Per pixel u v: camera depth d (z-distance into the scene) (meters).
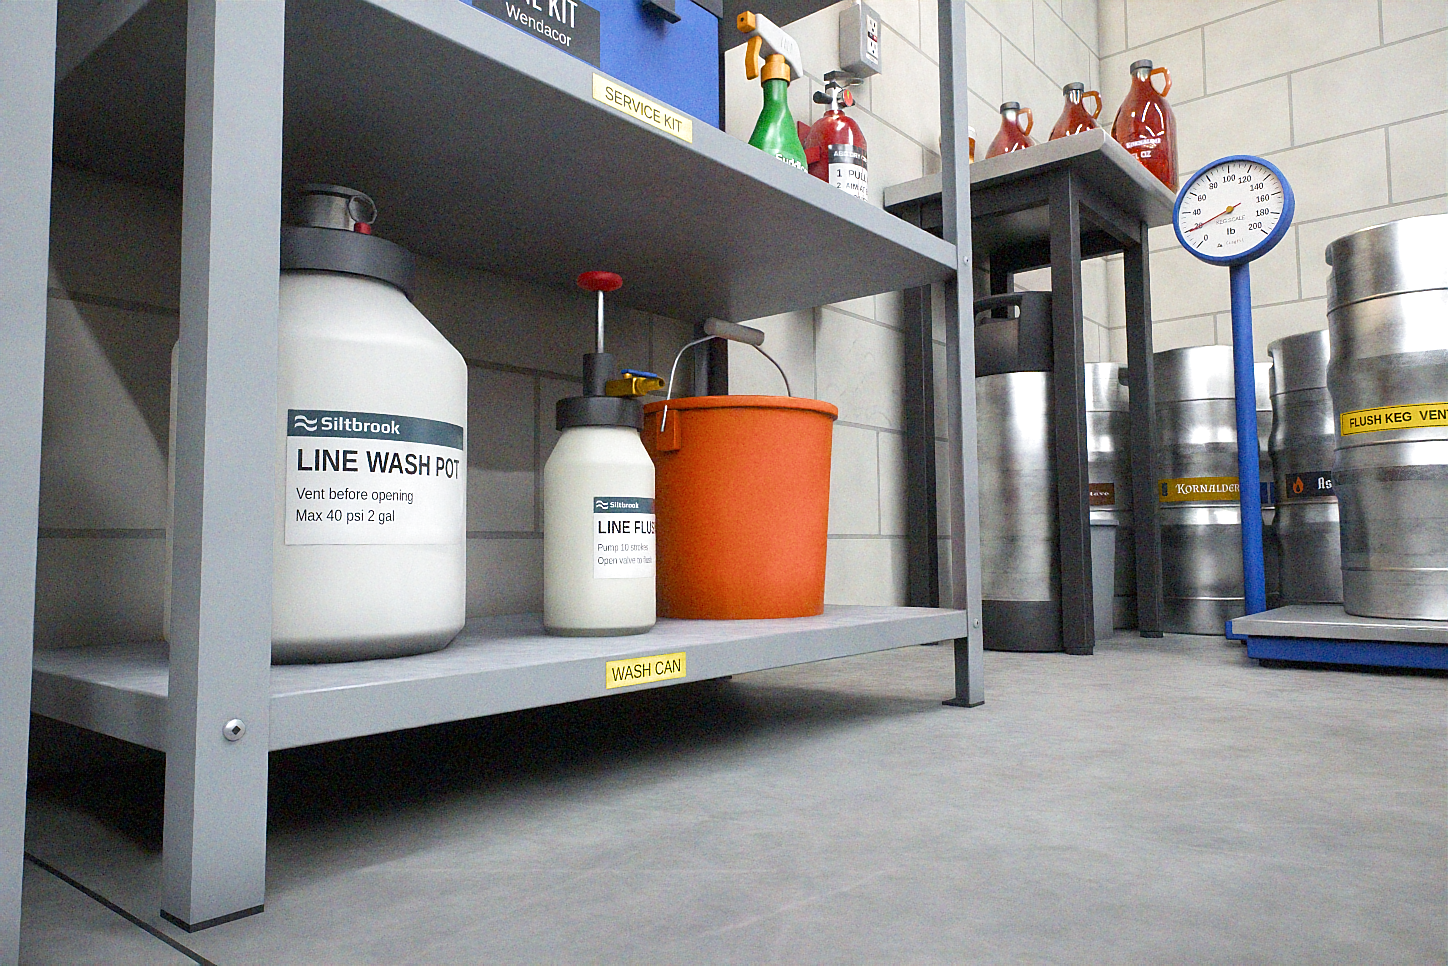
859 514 1.786
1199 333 2.717
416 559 0.697
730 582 1.033
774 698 1.210
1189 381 2.037
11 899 0.429
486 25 0.653
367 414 0.676
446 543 0.726
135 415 0.879
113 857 0.605
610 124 0.756
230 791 0.500
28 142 0.449
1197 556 2.011
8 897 0.428
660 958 0.446
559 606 0.848
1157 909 0.501
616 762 0.856
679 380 1.433
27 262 0.446
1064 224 1.705
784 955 0.448
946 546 2.035
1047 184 1.733
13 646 0.434
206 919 0.489
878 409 1.857
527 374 1.219
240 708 0.506
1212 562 1.999
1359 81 2.504
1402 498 1.451
